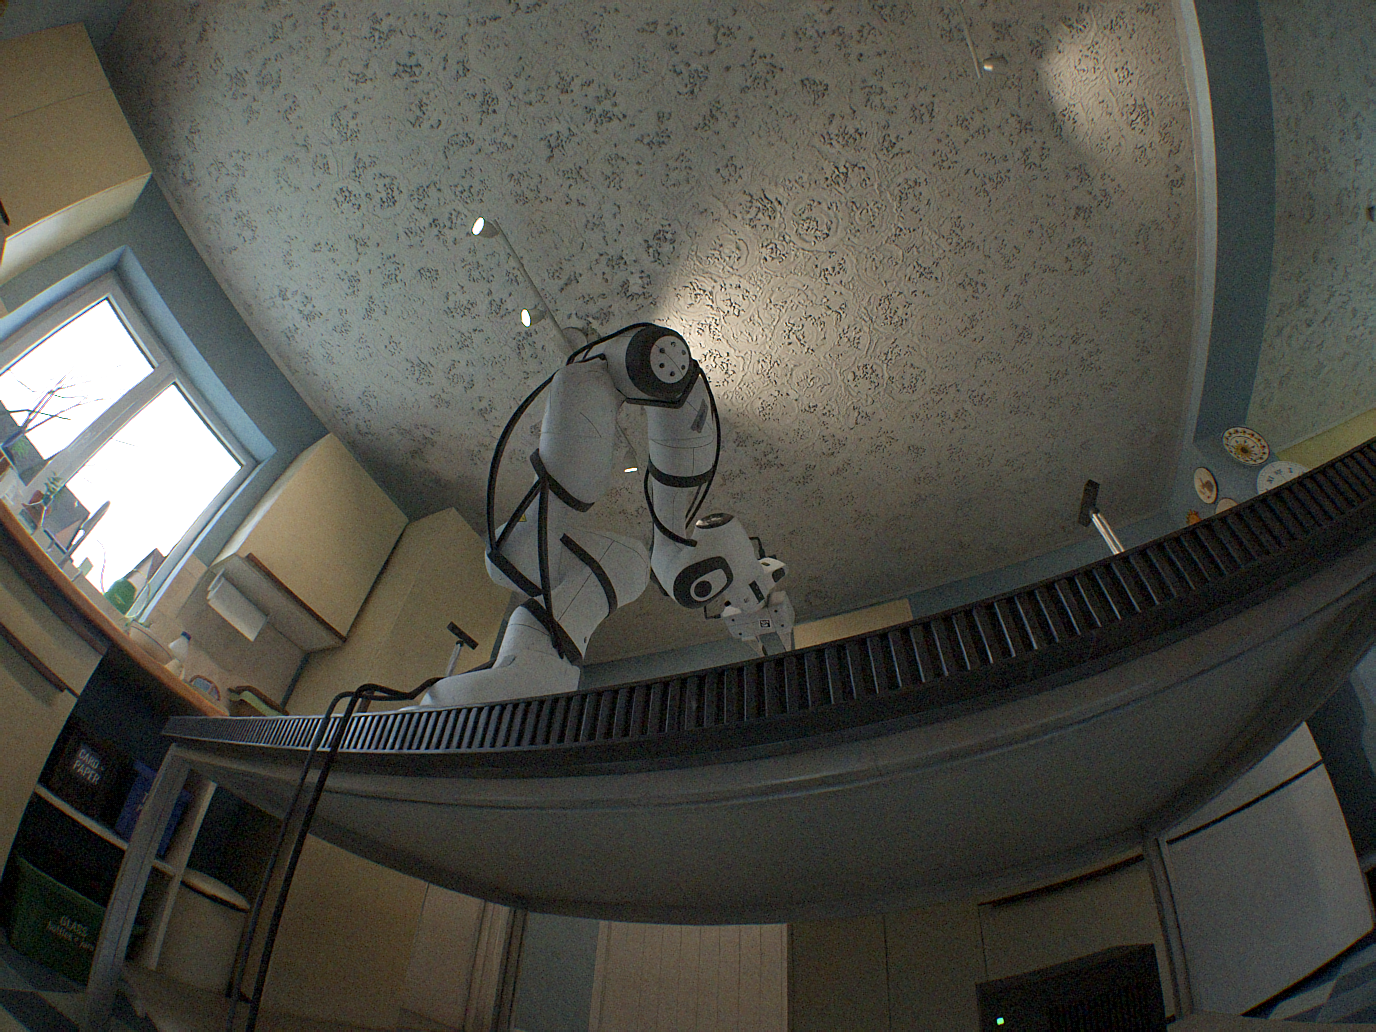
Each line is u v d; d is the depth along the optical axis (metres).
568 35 1.208
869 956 1.173
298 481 1.717
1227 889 0.751
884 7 1.099
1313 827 0.667
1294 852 0.667
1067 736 0.250
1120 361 1.788
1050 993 0.439
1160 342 1.698
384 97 1.290
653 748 0.301
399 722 0.395
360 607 1.900
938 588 2.741
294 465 1.873
